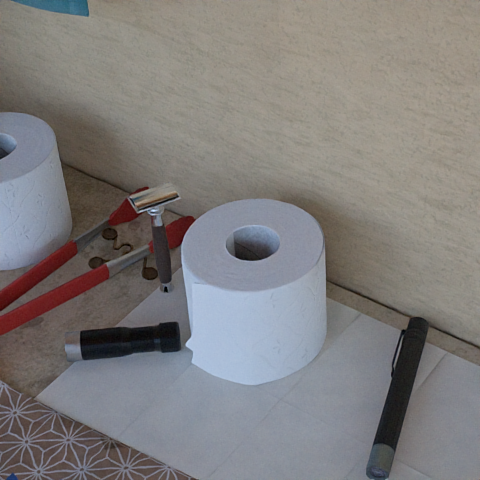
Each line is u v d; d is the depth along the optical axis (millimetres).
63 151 1171
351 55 855
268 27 892
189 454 874
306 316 903
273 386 921
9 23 1105
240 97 958
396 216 921
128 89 1046
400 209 913
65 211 1069
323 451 868
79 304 1011
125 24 998
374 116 875
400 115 858
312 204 976
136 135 1078
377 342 951
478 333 937
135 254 1029
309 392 914
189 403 913
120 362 953
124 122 1078
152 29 979
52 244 1061
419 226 911
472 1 762
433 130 846
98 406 917
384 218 931
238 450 874
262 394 916
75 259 1058
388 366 930
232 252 931
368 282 988
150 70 1012
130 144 1092
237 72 943
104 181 1155
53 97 1128
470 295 918
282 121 942
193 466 865
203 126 1009
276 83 921
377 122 876
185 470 862
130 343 943
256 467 860
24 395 928
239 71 941
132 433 894
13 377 948
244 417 898
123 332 944
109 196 1127
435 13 786
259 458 867
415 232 917
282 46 894
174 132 1040
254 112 957
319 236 909
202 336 911
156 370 943
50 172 1026
